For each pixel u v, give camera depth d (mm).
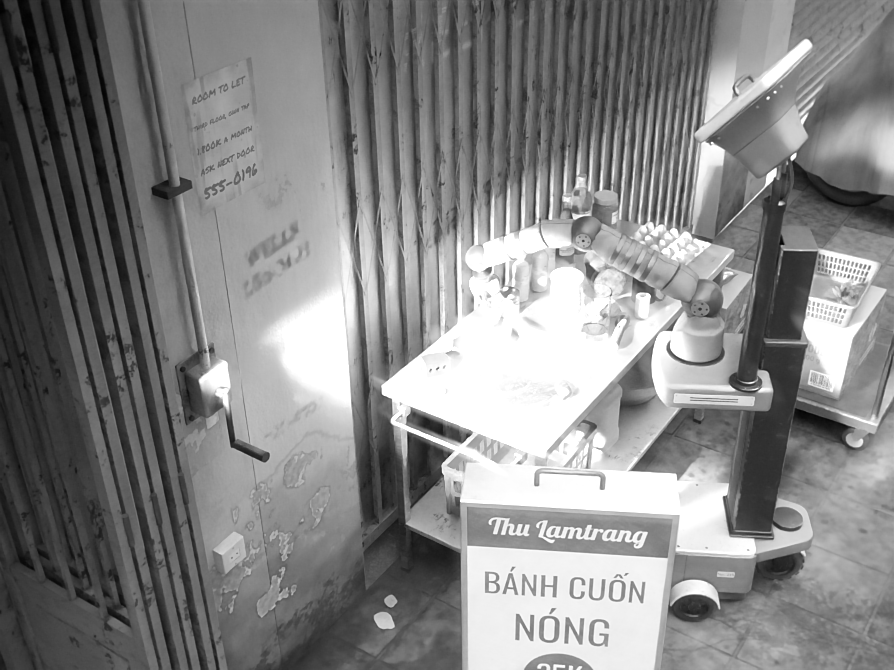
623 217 4821
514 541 2336
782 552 3346
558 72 3845
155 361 1999
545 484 2329
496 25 3405
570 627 2462
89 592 2347
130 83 2118
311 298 2817
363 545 3671
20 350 2014
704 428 4229
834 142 5636
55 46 1619
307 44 2514
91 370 1878
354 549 3396
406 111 3175
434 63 3207
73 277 1782
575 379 3195
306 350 2867
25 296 1987
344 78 2871
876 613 3424
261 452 2527
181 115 2253
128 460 2042
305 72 2536
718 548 3322
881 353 4344
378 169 3102
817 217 5722
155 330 1976
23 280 1973
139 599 2163
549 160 4045
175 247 2351
